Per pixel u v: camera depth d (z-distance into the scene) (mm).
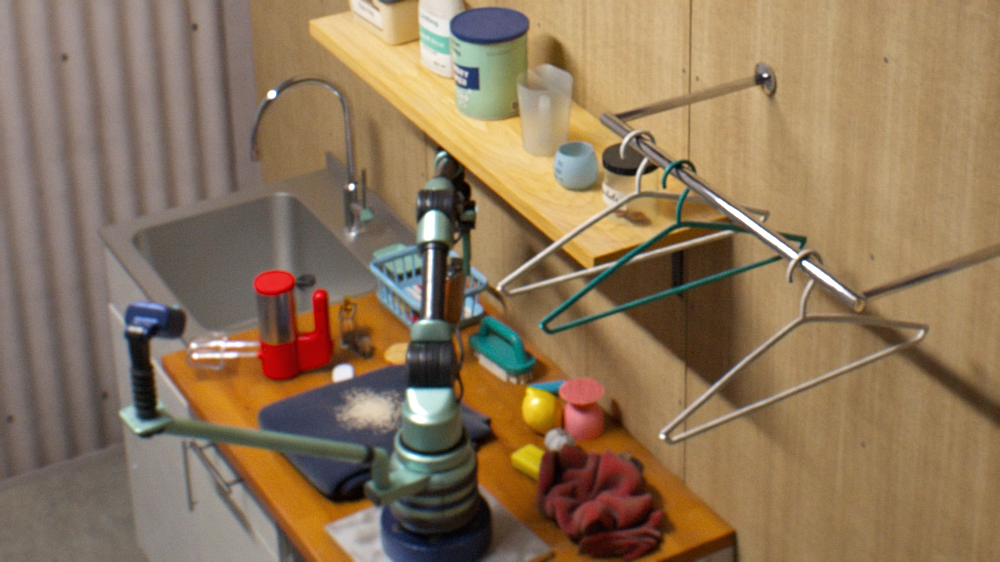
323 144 4653
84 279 4928
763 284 3215
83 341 4970
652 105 2985
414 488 3255
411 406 3265
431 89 3637
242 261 4522
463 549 3307
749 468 3368
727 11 3140
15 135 4709
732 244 3267
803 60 2998
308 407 3641
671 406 3545
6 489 4982
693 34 3235
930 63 2751
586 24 3516
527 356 3830
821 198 3032
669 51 3307
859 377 3045
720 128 3226
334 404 3658
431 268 3356
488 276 4059
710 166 3274
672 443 2566
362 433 3578
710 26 3189
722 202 2729
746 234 3226
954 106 2727
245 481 3735
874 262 2953
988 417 2803
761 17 3066
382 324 3995
